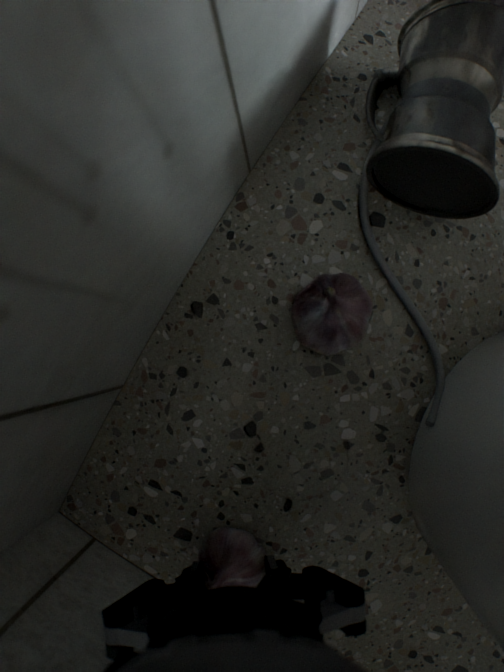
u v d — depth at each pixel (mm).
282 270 274
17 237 105
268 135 264
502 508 128
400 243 265
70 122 97
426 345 261
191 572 212
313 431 269
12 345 131
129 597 166
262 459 273
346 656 259
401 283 264
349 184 270
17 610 178
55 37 74
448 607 251
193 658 59
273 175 276
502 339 222
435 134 180
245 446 274
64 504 290
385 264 259
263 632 74
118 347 235
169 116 142
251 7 136
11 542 219
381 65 268
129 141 129
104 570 255
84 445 270
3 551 211
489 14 175
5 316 119
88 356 201
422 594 254
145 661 63
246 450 274
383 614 258
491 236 256
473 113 178
